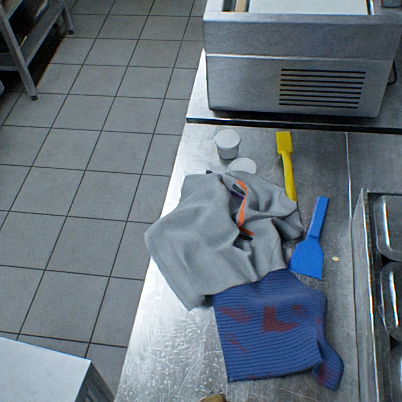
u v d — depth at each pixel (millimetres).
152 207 2306
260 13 1163
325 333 958
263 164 1258
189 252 1075
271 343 947
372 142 1281
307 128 1360
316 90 1271
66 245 2200
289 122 1354
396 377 777
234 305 996
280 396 888
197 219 1120
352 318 974
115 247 2174
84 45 3232
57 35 3334
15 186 2455
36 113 2813
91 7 3544
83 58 3136
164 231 1120
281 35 1164
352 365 915
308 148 1284
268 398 887
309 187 1198
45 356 948
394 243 934
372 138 1291
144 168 2472
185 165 1276
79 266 2123
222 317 990
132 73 2995
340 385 893
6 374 930
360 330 922
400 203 993
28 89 2829
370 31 1121
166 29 3286
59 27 3399
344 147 1277
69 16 3240
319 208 1134
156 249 1104
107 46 3205
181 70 2980
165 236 1115
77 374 921
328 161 1249
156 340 973
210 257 1080
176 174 1257
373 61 1180
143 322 1000
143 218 2267
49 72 3064
